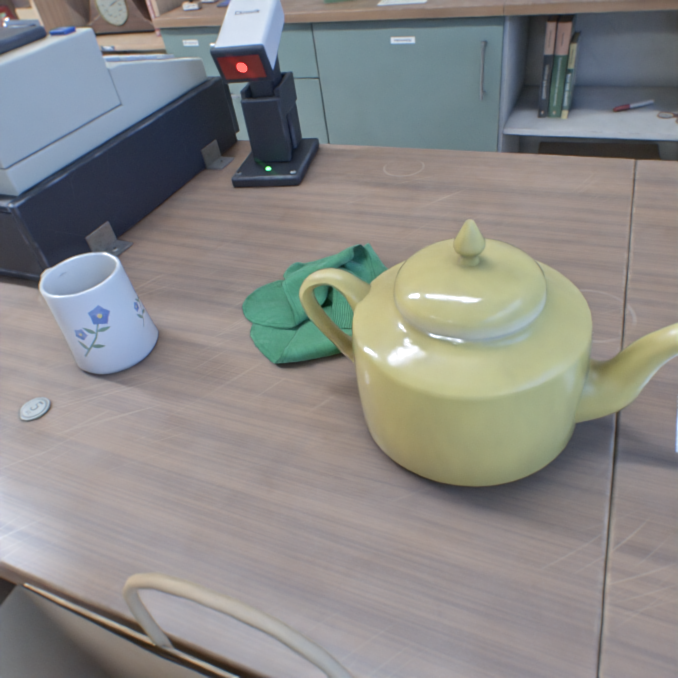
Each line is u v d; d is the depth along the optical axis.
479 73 1.680
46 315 0.609
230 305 0.584
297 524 0.384
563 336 0.348
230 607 0.203
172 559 0.375
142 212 0.750
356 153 0.839
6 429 0.485
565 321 0.357
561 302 0.370
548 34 1.658
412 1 1.671
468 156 0.788
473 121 1.780
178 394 0.493
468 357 0.339
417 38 1.681
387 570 0.353
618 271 0.554
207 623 0.340
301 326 0.538
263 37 0.682
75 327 0.489
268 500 0.401
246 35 0.688
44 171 0.620
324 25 1.758
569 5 1.470
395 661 0.313
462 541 0.361
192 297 0.603
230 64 0.693
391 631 0.325
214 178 0.829
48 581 0.373
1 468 0.452
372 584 0.347
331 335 0.446
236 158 0.877
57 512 0.414
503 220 0.649
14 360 0.556
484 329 0.333
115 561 0.378
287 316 0.550
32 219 0.603
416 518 0.377
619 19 1.830
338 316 0.536
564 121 1.775
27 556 0.389
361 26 1.718
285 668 0.317
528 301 0.339
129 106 0.716
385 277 0.418
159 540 0.387
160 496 0.414
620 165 0.717
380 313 0.382
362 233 0.663
